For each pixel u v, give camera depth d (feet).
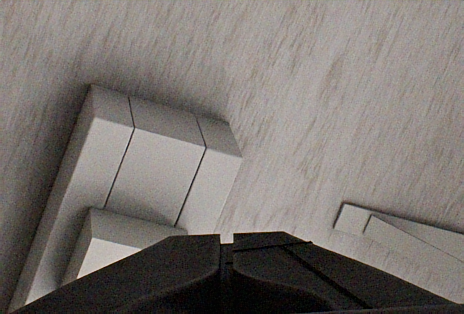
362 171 2.497
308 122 2.416
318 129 2.429
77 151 2.107
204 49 2.288
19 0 2.142
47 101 2.227
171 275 0.427
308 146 2.435
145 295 0.399
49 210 2.217
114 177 2.110
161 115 2.222
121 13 2.211
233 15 2.282
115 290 0.407
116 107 2.156
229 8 2.274
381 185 2.525
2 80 2.185
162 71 2.277
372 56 2.407
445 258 2.470
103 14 2.201
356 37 2.381
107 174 2.102
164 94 2.296
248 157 2.401
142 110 2.203
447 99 2.499
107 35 2.218
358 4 2.356
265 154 2.411
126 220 2.118
